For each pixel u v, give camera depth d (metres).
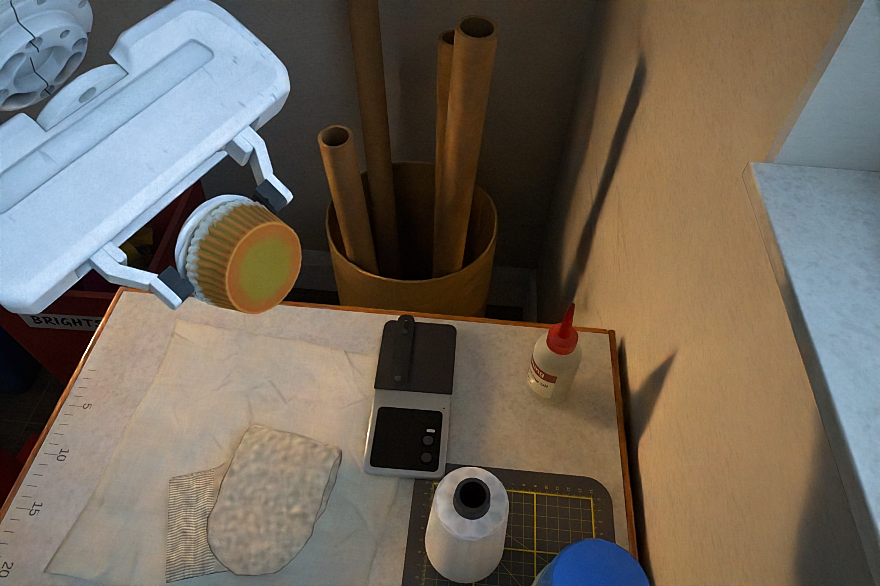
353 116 1.235
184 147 0.335
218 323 0.656
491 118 1.209
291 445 0.547
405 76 1.154
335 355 0.633
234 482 0.530
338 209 0.930
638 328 0.612
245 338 0.643
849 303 0.303
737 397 0.384
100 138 0.320
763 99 0.383
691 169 0.501
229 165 1.366
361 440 0.575
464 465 0.559
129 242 1.317
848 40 0.310
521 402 0.605
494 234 1.080
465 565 0.459
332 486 0.544
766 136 0.375
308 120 1.253
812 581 0.290
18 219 0.296
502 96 1.169
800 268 0.317
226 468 0.548
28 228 0.297
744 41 0.419
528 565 0.507
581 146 1.036
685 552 0.445
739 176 0.409
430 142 1.268
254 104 0.357
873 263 0.320
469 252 1.309
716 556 0.394
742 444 0.372
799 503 0.306
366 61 0.981
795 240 0.329
